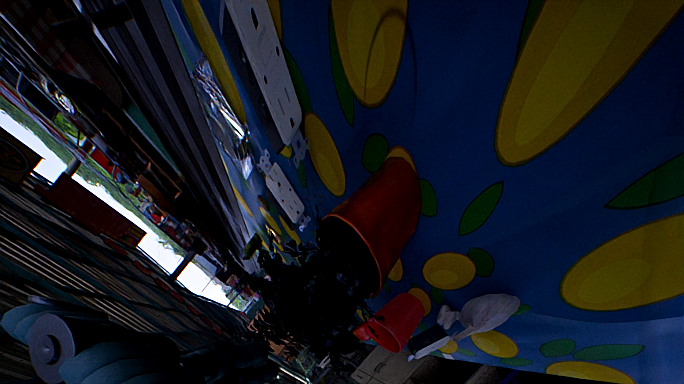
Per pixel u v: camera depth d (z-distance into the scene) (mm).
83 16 1547
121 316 3581
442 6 150
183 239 5791
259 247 237
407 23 162
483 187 182
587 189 156
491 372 1415
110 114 3767
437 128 178
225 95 340
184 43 340
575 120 143
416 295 346
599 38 129
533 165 160
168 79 1838
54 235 4264
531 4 134
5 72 4771
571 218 168
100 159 6134
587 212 162
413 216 220
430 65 164
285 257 710
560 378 1220
